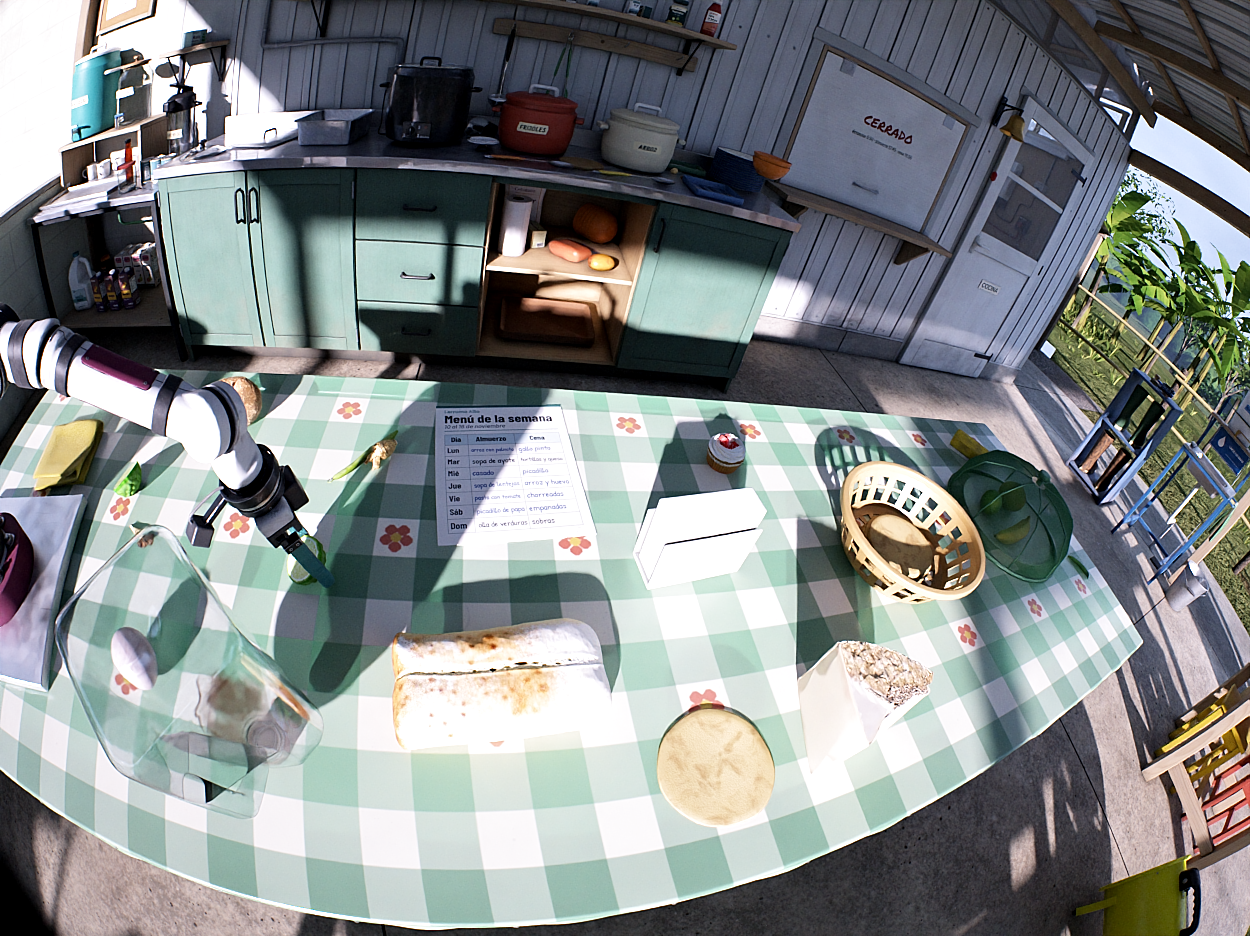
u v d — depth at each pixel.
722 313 2.126
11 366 0.127
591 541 0.668
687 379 2.423
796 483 0.885
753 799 0.445
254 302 1.465
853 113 2.187
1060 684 0.653
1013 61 2.047
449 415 0.763
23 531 0.229
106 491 0.394
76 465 0.358
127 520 0.391
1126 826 0.985
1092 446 3.108
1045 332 5.454
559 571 0.616
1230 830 0.658
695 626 0.610
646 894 0.342
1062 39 2.844
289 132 1.407
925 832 1.024
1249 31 0.617
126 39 0.736
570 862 0.351
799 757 0.498
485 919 0.279
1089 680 0.669
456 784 0.378
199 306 1.370
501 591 0.568
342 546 0.531
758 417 1.011
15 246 0.596
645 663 0.552
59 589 0.253
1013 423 3.375
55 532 0.286
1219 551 3.154
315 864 0.252
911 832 1.022
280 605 0.439
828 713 0.489
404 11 1.390
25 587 0.201
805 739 0.514
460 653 0.447
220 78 1.189
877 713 0.448
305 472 0.587
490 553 0.603
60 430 0.375
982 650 0.685
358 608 0.481
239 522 0.486
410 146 1.478
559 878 0.335
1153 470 3.994
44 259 0.847
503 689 0.433
